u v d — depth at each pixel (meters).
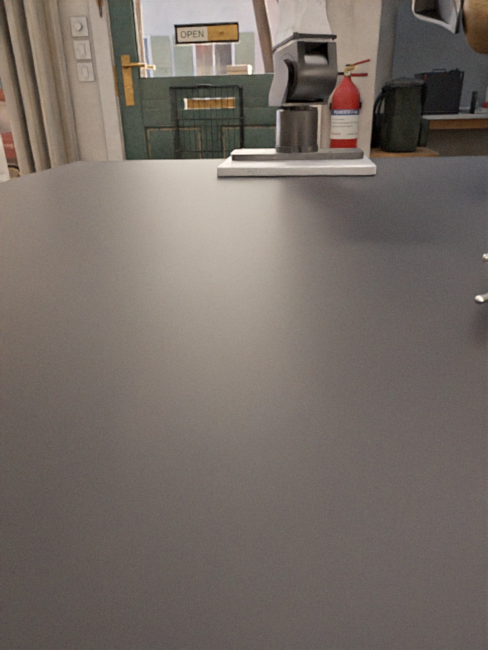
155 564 0.115
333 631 0.100
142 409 0.173
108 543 0.121
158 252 0.354
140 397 0.180
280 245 0.363
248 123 2.552
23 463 0.149
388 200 0.510
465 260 0.320
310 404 0.174
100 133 2.657
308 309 0.252
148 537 0.122
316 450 0.151
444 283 0.282
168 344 0.219
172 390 0.184
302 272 0.306
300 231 0.400
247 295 0.272
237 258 0.336
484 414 0.166
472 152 5.422
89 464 0.148
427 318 0.238
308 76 0.681
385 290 0.274
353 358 0.204
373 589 0.108
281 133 0.744
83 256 0.349
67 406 0.176
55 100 2.528
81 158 2.725
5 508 0.132
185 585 0.110
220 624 0.102
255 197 0.544
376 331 0.226
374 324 0.233
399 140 2.957
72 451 0.153
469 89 5.051
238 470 0.144
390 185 0.596
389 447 0.151
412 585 0.109
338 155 0.735
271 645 0.097
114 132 2.631
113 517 0.128
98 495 0.136
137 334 0.230
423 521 0.125
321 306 0.255
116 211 0.492
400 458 0.147
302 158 0.742
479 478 0.138
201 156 2.659
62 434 0.161
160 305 0.262
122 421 0.167
